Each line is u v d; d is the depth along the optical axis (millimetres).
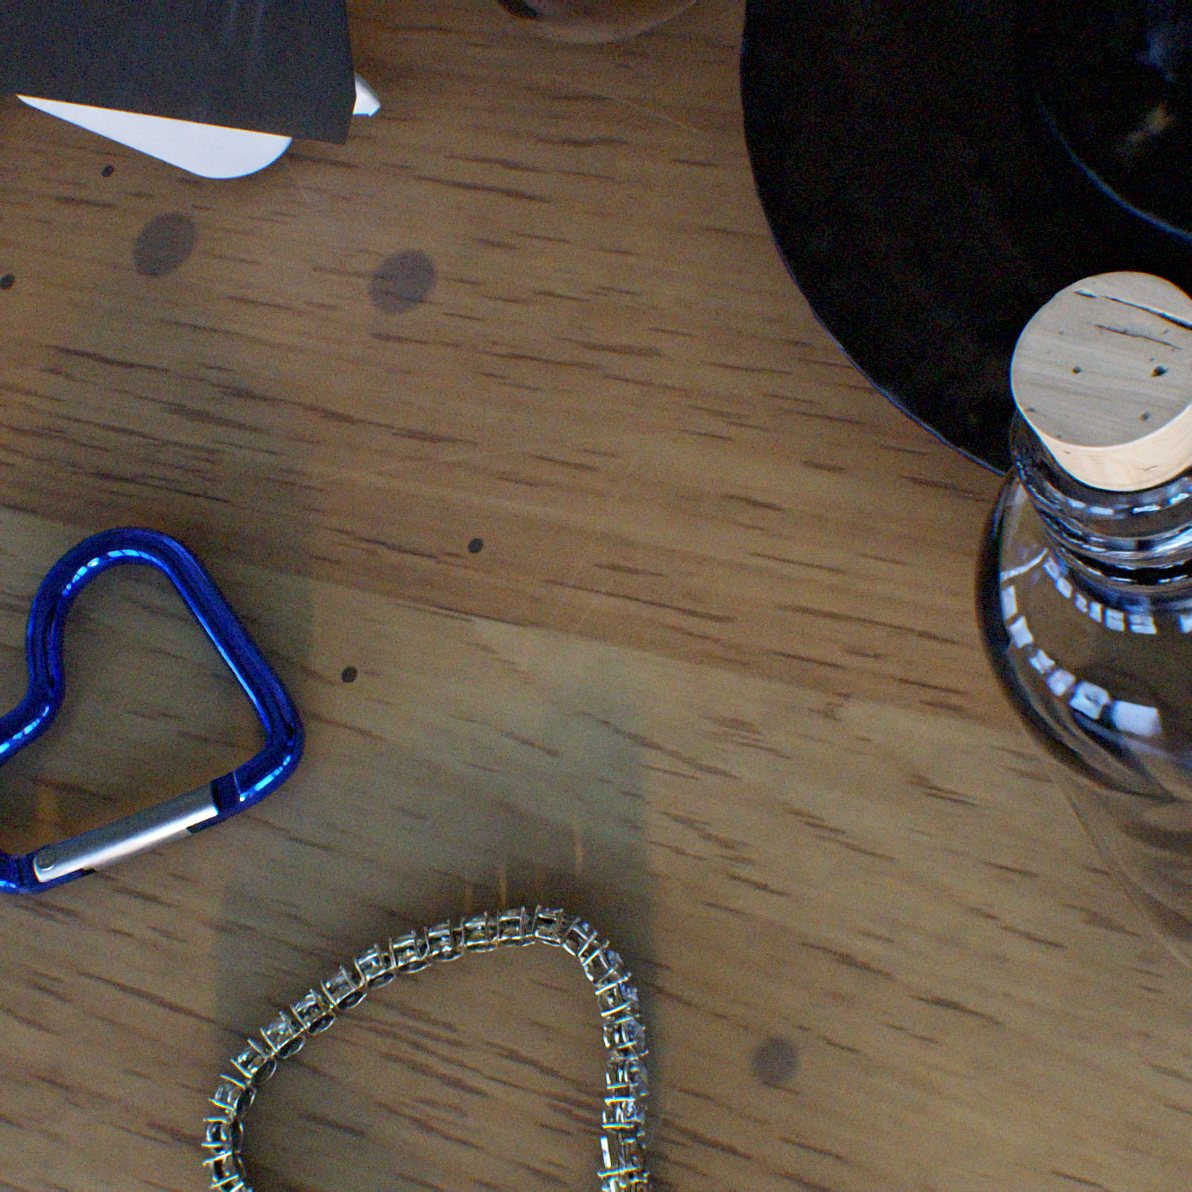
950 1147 314
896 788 333
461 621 365
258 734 370
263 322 397
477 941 342
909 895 327
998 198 356
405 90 404
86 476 398
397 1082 342
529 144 392
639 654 353
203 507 388
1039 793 326
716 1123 325
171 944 362
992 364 338
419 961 348
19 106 432
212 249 406
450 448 376
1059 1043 314
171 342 402
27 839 377
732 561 354
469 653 363
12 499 401
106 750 378
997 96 362
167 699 378
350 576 374
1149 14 345
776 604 349
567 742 352
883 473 350
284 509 383
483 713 358
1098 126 345
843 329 345
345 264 396
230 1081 347
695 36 388
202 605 374
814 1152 319
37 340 412
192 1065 354
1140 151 340
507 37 401
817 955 329
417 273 390
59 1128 358
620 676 353
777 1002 328
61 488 399
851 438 354
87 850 366
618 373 371
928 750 334
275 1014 352
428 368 383
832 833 334
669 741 347
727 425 362
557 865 346
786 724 342
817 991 327
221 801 363
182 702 376
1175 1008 310
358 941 352
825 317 347
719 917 335
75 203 419
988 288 348
